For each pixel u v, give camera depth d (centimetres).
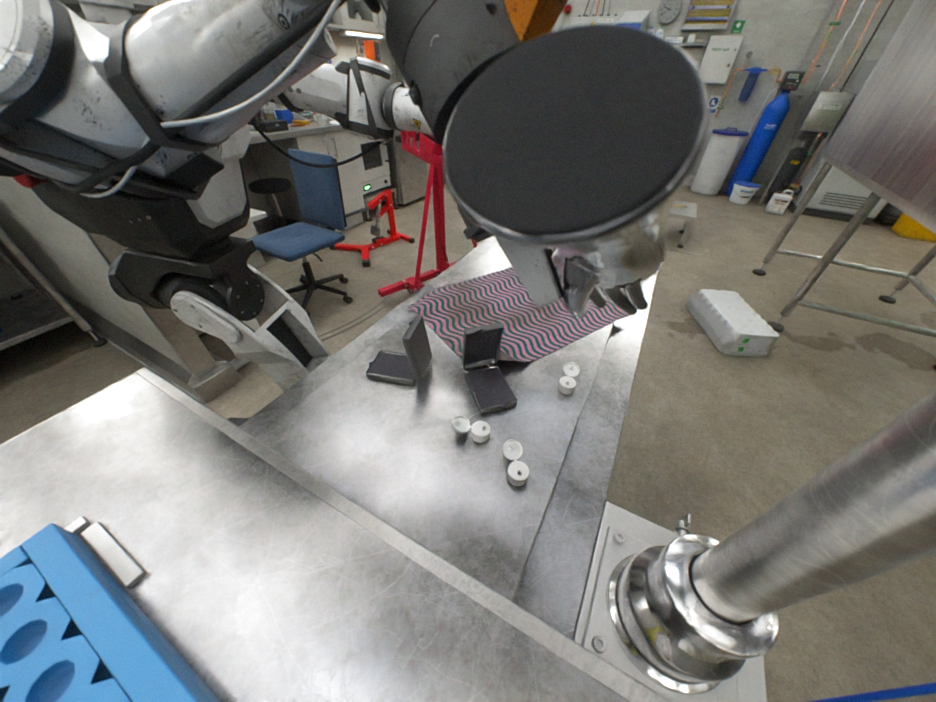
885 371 189.9
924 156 28.5
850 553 16.2
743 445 149.9
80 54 20.1
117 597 22.9
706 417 162.0
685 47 424.9
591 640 32.8
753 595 21.7
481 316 73.4
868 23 344.2
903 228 360.8
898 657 94.2
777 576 19.8
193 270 60.5
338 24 298.2
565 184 9.1
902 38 38.0
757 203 444.4
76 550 24.7
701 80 8.0
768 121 405.4
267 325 71.9
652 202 8.3
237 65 21.4
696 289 259.3
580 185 8.9
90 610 21.7
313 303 234.0
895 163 32.0
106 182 28.3
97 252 120.3
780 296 253.8
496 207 9.9
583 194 8.9
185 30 20.0
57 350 191.3
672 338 210.3
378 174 357.2
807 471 140.3
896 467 14.0
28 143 23.4
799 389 177.6
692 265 292.2
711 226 370.2
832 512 16.5
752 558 21.1
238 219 62.1
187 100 21.8
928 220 25.8
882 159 34.2
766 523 20.4
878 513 14.7
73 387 169.4
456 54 18.3
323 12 19.4
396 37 20.0
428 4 17.9
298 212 311.2
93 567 24.3
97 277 142.3
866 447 15.5
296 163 204.4
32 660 19.7
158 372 177.8
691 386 178.1
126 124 22.2
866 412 165.9
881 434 15.0
